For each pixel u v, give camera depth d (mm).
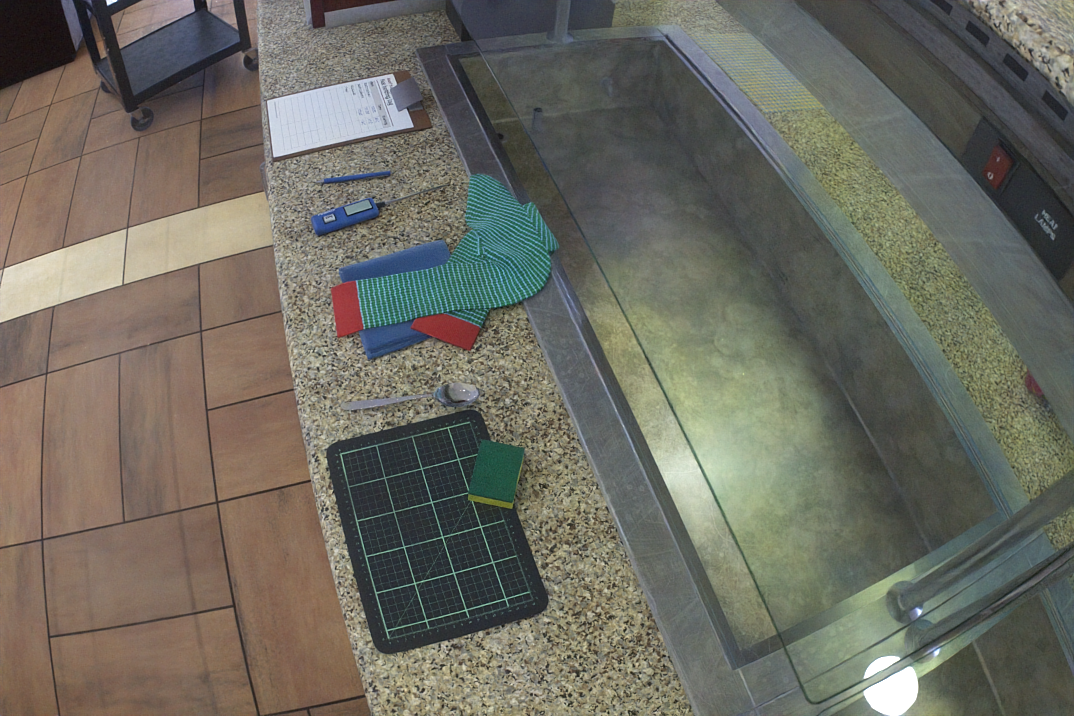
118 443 1844
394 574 833
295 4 1642
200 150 2618
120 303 2140
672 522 879
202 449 1867
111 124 2724
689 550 864
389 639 784
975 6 360
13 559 1578
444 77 1415
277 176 1230
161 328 2095
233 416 1938
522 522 889
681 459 1169
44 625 1488
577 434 964
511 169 1250
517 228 1150
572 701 759
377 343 1022
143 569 1638
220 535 1727
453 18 1555
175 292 2183
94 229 2335
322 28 1561
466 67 1499
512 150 1596
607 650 798
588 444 943
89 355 2009
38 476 1742
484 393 996
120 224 2355
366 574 829
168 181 2501
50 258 2239
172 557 1671
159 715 1415
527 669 779
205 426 1910
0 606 1487
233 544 1717
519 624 811
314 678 1539
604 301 1353
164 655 1511
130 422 1889
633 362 1277
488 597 826
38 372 1950
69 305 2119
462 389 990
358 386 987
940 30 412
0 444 1781
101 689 1422
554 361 1016
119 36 3226
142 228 2347
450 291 1076
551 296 1085
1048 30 319
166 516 1736
